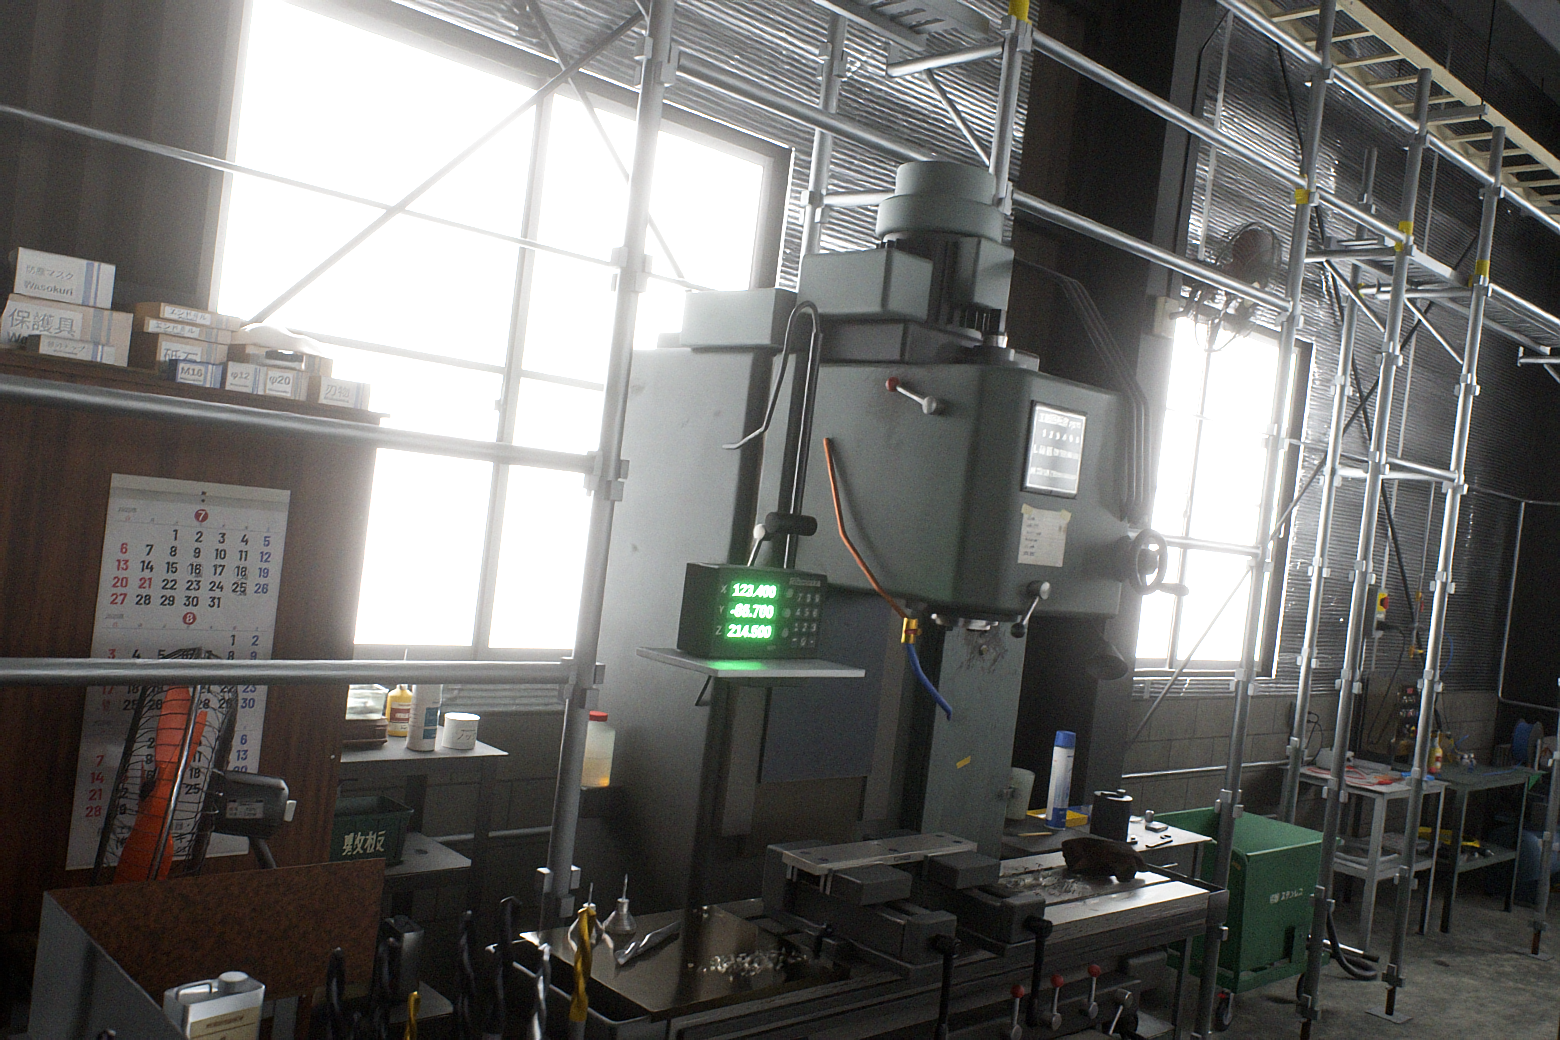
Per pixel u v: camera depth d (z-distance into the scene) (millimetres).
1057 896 3332
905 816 3715
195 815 2611
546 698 4064
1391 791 6783
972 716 3783
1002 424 2729
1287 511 7020
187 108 3327
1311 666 6353
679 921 2721
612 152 4008
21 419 2478
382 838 3319
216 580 2740
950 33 5031
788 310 3147
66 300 2719
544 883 2762
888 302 2924
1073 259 5664
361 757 3191
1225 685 6877
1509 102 8741
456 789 3881
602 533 2776
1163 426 5571
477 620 3973
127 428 2604
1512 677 9613
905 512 2851
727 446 3194
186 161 3331
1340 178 7243
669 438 3401
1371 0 7307
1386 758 7693
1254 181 6632
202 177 3341
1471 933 7449
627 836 3391
